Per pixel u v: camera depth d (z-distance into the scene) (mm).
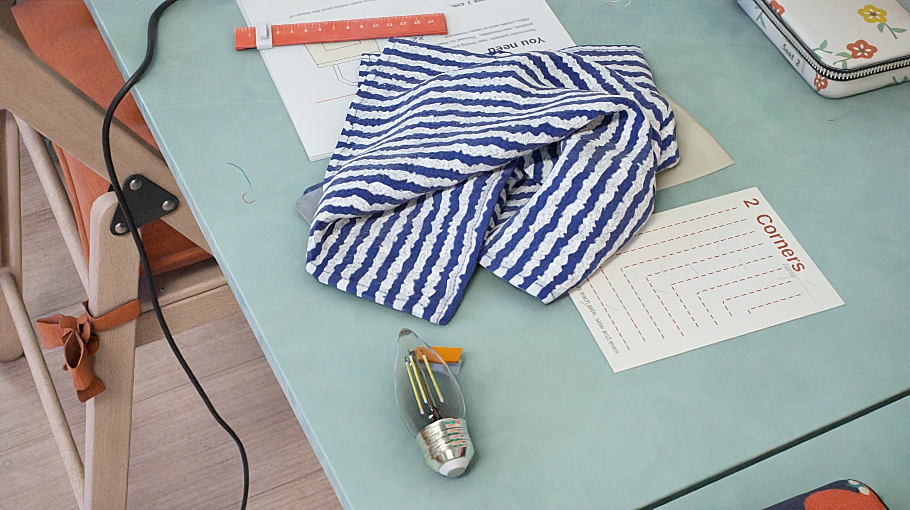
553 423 712
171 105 890
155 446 1594
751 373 737
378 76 893
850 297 776
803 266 792
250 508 1535
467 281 771
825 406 721
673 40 944
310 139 866
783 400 724
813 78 898
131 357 1147
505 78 838
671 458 697
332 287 778
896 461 697
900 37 895
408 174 788
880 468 694
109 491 1257
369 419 713
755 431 710
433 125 824
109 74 1202
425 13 961
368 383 730
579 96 817
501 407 719
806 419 715
